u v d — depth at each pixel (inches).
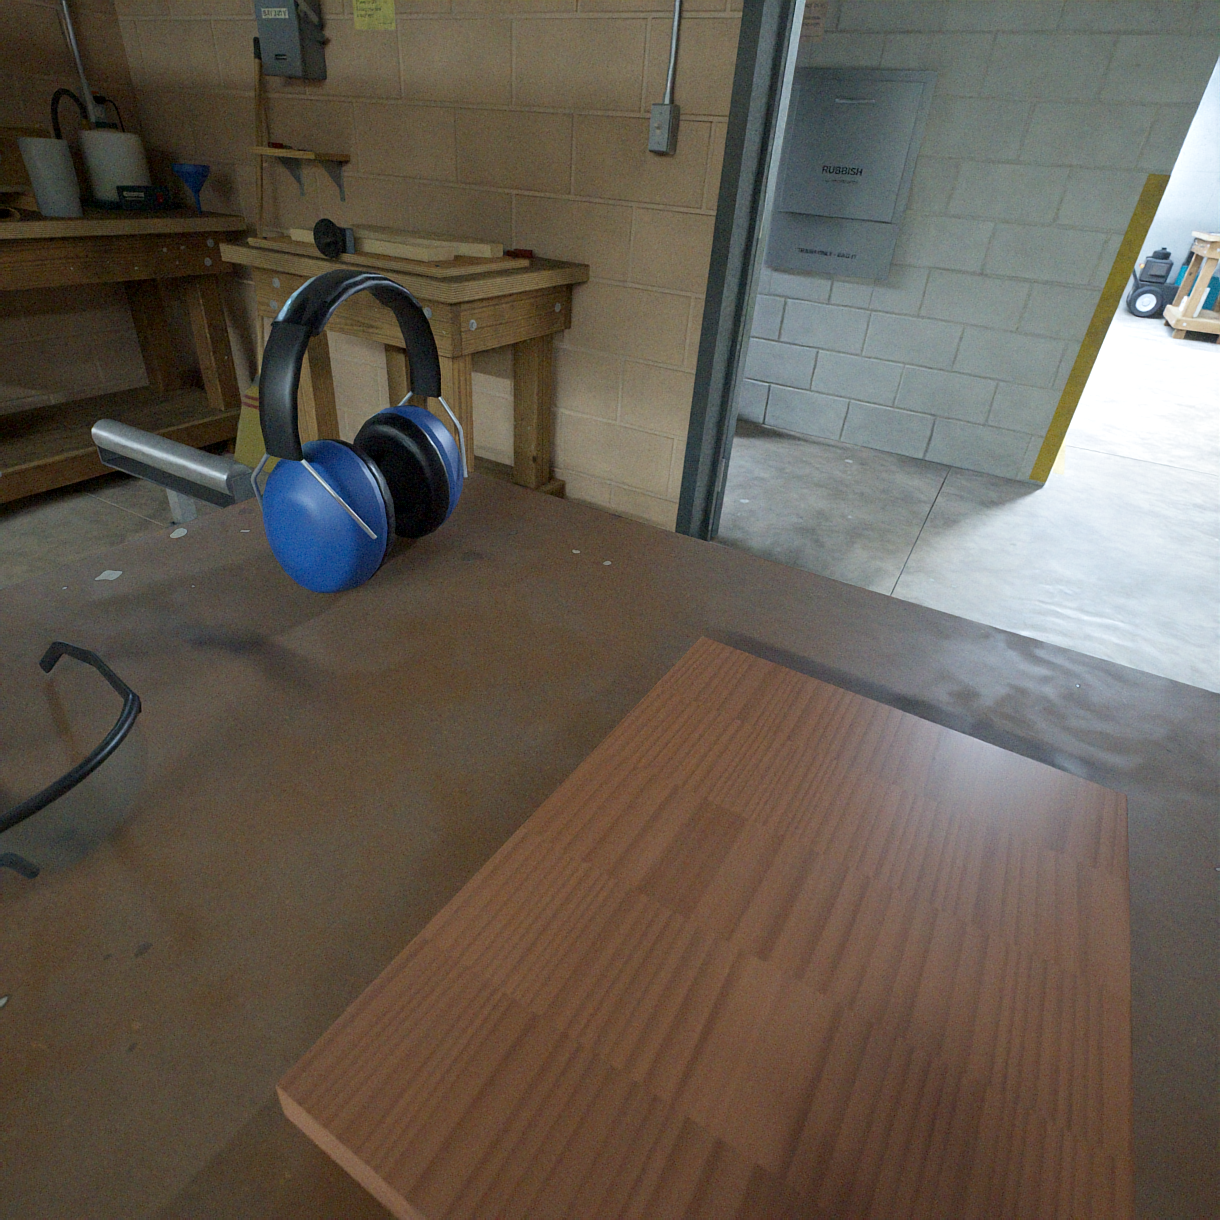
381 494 18.32
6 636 16.92
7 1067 9.30
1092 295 115.58
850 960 10.58
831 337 137.16
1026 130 111.10
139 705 13.13
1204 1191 9.06
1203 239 286.27
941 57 112.17
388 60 85.27
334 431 90.10
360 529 17.76
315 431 87.97
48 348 107.57
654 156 75.43
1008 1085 9.25
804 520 110.27
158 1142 8.73
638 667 17.62
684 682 15.99
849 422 142.19
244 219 103.14
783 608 20.50
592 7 72.29
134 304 112.64
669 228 77.81
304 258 72.56
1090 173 109.52
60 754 13.92
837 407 142.09
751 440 141.31
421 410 20.94
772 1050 9.42
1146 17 99.88
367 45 85.75
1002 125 112.09
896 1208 8.06
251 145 100.50
